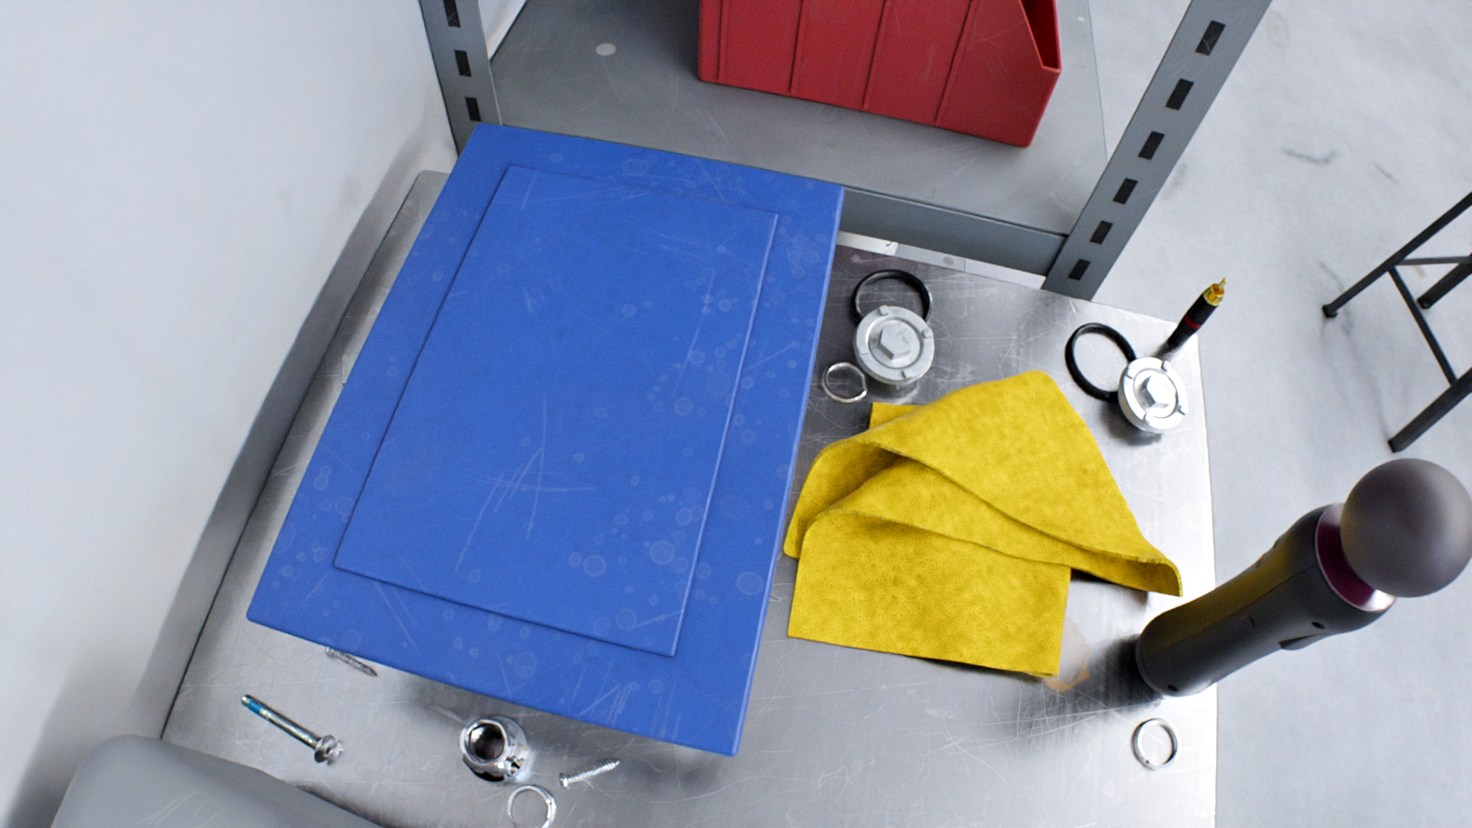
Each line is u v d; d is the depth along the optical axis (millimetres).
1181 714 374
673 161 399
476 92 516
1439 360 1441
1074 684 381
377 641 282
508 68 571
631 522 308
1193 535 421
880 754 362
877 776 357
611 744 359
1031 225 524
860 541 405
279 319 400
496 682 278
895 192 529
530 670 281
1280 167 1972
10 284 230
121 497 303
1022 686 380
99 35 242
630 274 362
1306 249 1833
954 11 481
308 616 284
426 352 338
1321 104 2134
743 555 306
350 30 400
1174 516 426
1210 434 1560
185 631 359
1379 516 224
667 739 273
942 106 542
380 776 344
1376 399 1628
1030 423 426
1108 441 447
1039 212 530
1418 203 1966
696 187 391
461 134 552
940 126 559
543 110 550
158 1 265
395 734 353
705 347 346
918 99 544
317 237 420
